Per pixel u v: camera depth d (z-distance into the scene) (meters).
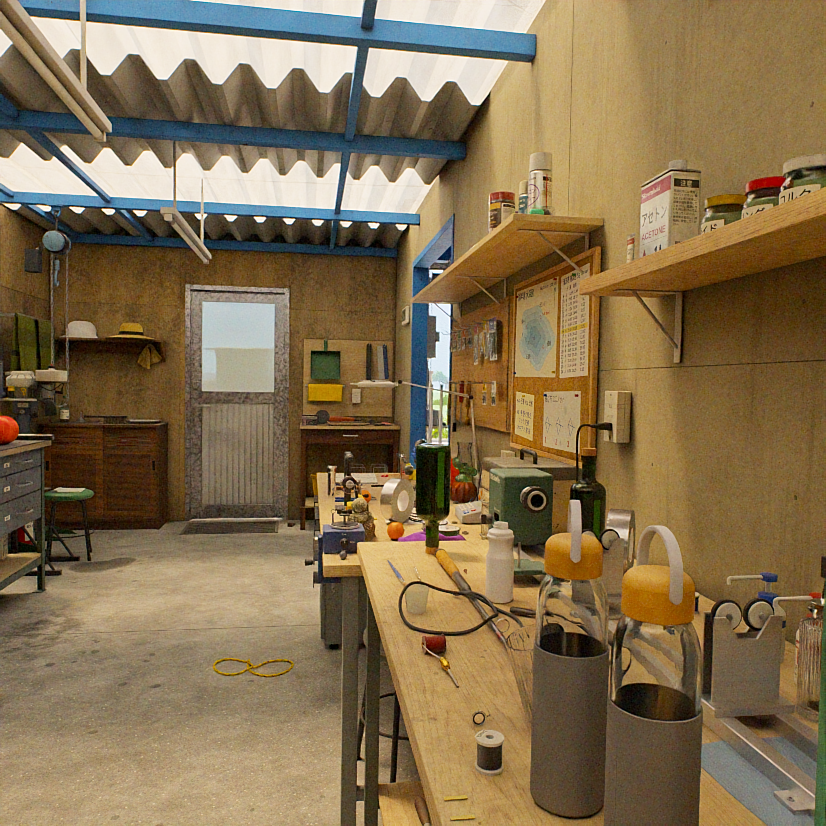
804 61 1.064
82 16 2.077
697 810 0.514
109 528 5.538
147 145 3.767
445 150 3.372
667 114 1.473
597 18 1.841
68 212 5.182
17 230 5.044
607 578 1.206
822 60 1.026
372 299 6.088
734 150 1.238
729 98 1.254
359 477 3.293
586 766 0.619
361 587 1.758
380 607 1.207
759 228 0.886
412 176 4.218
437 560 1.539
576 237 1.932
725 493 1.254
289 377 6.009
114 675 2.805
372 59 2.602
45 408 5.182
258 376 6.036
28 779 2.066
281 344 6.041
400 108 3.167
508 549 1.242
